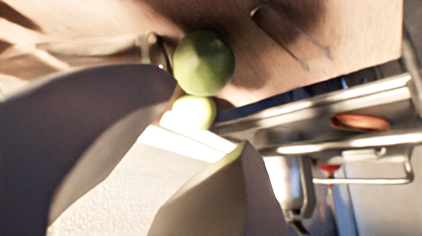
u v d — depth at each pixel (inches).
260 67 9.38
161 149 19.63
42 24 7.56
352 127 16.47
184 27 7.32
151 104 2.22
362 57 8.34
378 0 5.92
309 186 16.64
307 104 16.19
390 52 7.97
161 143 12.21
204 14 6.73
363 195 85.26
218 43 6.26
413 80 11.81
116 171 15.92
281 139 20.21
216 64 6.39
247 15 6.67
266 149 15.54
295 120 17.24
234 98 12.63
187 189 3.79
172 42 8.10
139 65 2.78
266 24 6.99
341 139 12.20
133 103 2.00
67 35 8.05
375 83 13.15
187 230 2.83
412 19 44.43
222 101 13.15
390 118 17.18
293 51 8.22
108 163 3.00
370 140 11.15
